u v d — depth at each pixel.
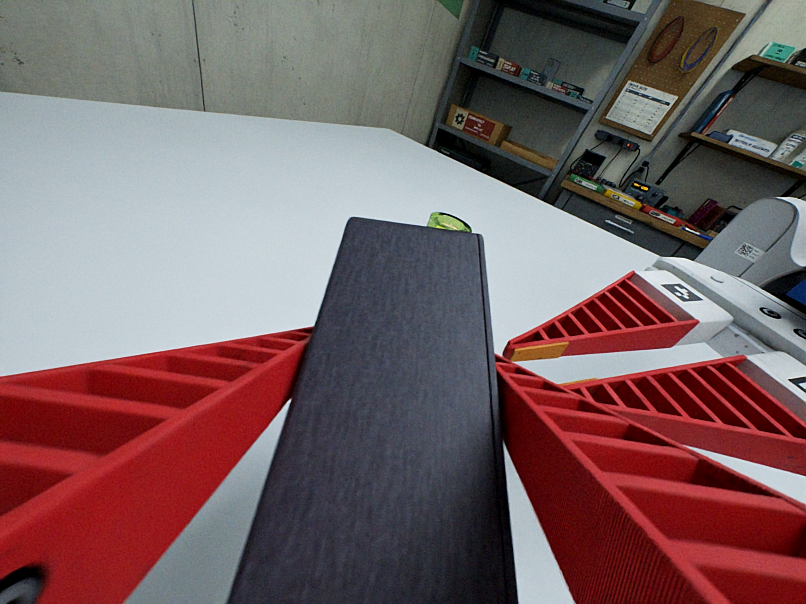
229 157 0.510
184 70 0.790
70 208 0.296
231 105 0.931
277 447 0.055
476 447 0.058
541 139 2.206
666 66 1.752
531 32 1.985
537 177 2.322
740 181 1.824
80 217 0.291
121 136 0.446
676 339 0.138
